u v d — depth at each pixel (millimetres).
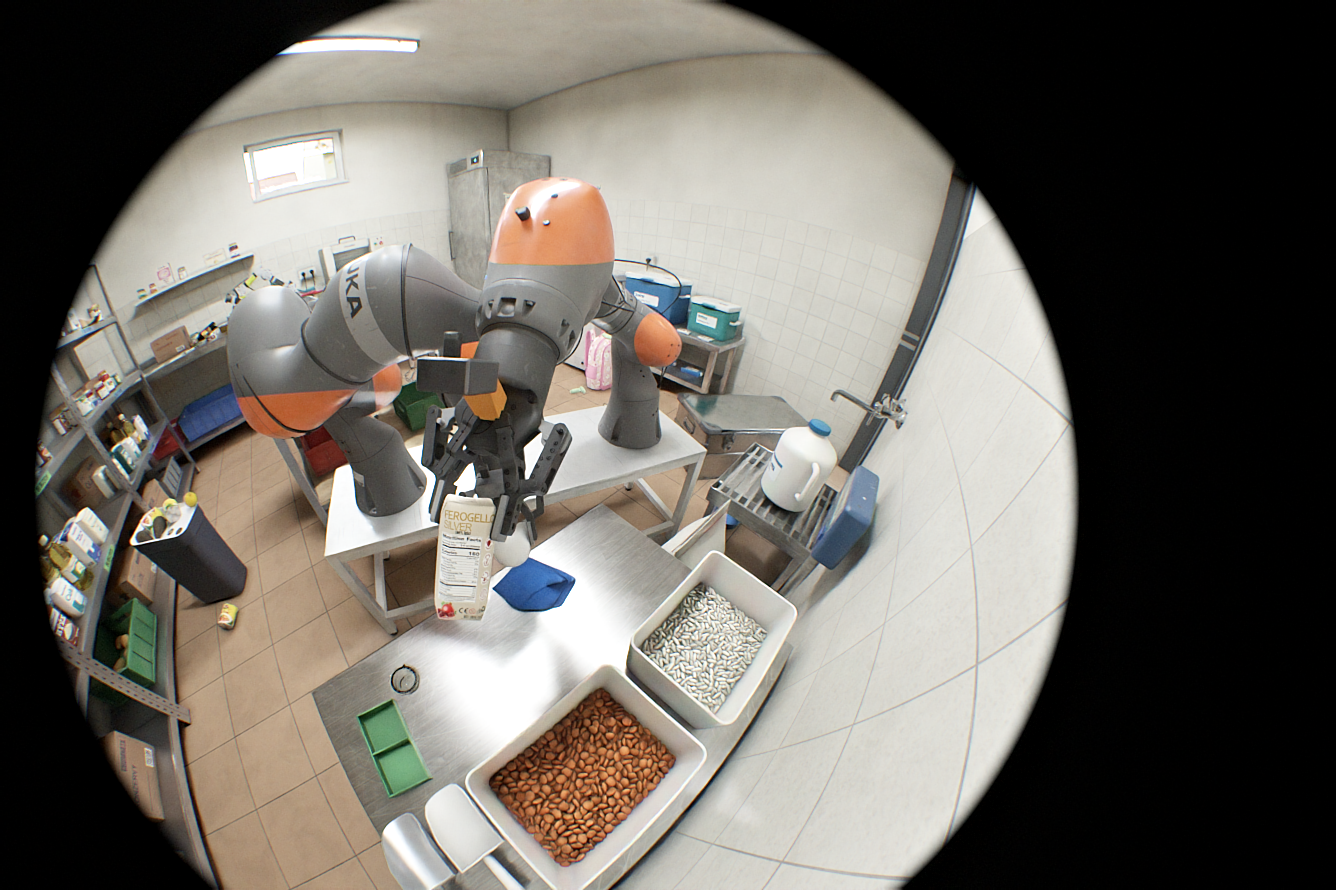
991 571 142
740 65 995
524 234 250
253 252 1857
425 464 288
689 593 632
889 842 83
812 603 683
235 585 1184
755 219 1673
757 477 1284
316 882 496
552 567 688
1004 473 164
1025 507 122
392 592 1316
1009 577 117
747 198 1619
